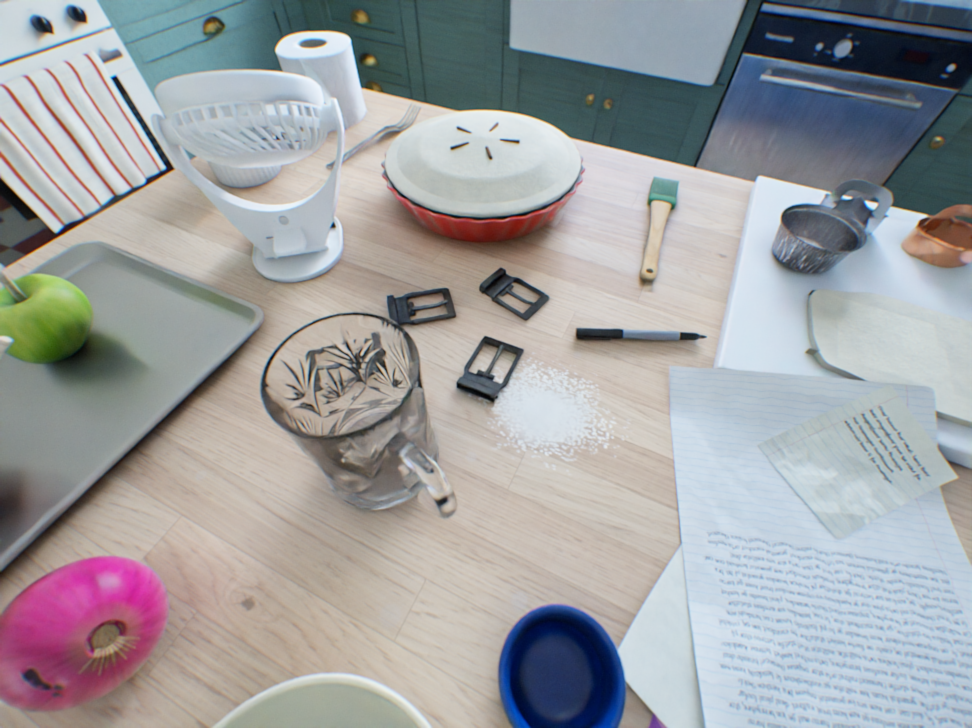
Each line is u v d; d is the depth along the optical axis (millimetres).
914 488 343
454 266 493
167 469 346
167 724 254
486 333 434
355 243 514
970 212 449
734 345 404
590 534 321
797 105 1393
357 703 230
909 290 452
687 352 424
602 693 249
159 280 465
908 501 338
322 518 325
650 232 522
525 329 438
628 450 361
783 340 409
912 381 374
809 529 324
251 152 387
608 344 428
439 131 536
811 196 551
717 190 592
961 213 453
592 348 425
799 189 560
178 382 393
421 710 259
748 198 581
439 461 353
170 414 375
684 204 571
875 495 340
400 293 466
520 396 390
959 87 1208
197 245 508
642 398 392
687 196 582
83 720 254
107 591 238
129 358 408
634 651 271
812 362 394
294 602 292
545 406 385
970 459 348
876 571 307
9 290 359
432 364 411
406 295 458
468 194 474
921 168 1386
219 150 380
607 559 311
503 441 365
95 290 460
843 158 1443
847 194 1514
